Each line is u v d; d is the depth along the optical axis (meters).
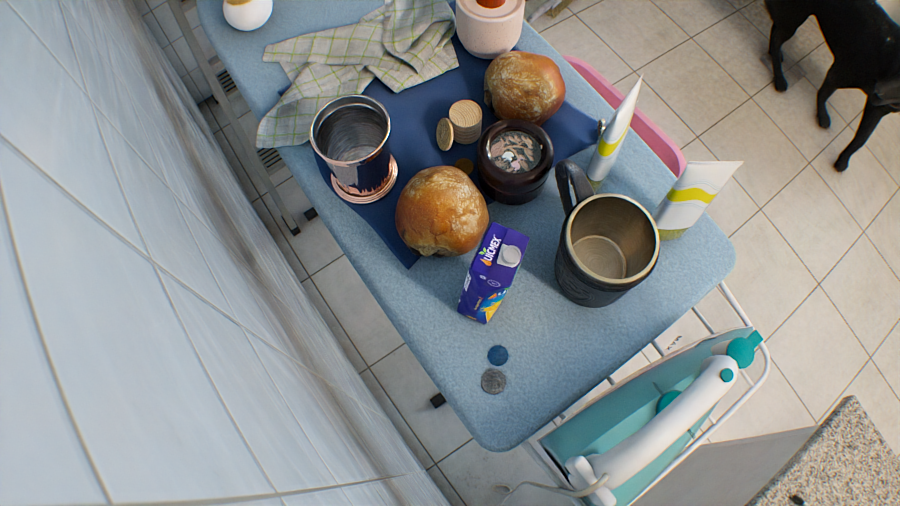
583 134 0.698
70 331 0.160
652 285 0.631
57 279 0.170
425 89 0.725
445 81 0.729
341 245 0.659
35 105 0.229
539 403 0.589
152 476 0.156
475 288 0.509
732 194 1.638
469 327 0.618
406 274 0.640
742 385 1.439
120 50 0.628
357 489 0.456
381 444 0.864
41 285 0.156
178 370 0.244
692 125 1.724
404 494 0.708
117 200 0.300
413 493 0.808
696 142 1.702
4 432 0.099
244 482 0.231
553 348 0.609
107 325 0.194
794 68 1.814
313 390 0.593
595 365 0.601
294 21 0.774
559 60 0.740
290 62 0.744
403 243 0.651
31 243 0.163
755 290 1.532
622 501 0.504
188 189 0.598
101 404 0.153
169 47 1.516
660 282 0.632
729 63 1.816
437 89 0.724
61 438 0.120
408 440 1.414
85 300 0.186
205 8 0.794
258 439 0.295
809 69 1.818
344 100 0.603
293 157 0.694
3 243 0.142
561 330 0.615
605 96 1.488
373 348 1.498
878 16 1.272
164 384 0.217
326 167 0.687
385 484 0.619
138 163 0.412
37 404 0.118
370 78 0.723
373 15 0.770
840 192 1.640
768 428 1.393
